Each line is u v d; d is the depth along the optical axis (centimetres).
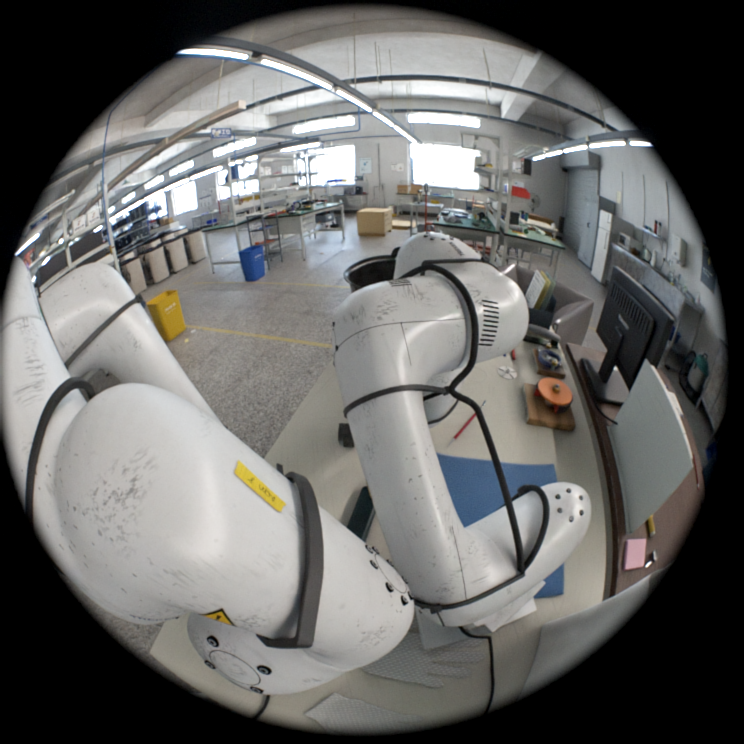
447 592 13.2
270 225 408.1
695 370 138.4
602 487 49.9
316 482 53.7
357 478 54.3
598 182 394.8
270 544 6.6
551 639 19.7
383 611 8.1
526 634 24.8
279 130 795.7
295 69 129.1
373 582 9.0
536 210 724.3
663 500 25.7
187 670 17.2
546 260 481.6
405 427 16.0
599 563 30.7
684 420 51.7
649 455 36.5
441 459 56.3
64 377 6.8
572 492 17.5
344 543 10.0
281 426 166.8
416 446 15.7
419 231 547.8
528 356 84.8
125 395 6.3
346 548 9.7
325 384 77.4
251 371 210.9
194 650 22.3
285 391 191.9
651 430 38.0
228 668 6.1
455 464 55.0
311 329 257.7
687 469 20.6
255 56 89.7
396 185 839.0
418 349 18.5
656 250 239.2
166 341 258.3
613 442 54.1
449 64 313.1
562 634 18.1
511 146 202.5
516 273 178.4
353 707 17.2
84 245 292.2
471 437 60.9
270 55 94.7
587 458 51.5
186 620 27.3
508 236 266.8
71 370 12.3
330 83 178.4
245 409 178.5
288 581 6.2
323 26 163.6
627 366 56.6
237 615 5.1
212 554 5.3
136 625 54.0
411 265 27.2
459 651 25.5
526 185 687.4
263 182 950.7
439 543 14.0
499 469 17.6
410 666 24.3
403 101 634.7
